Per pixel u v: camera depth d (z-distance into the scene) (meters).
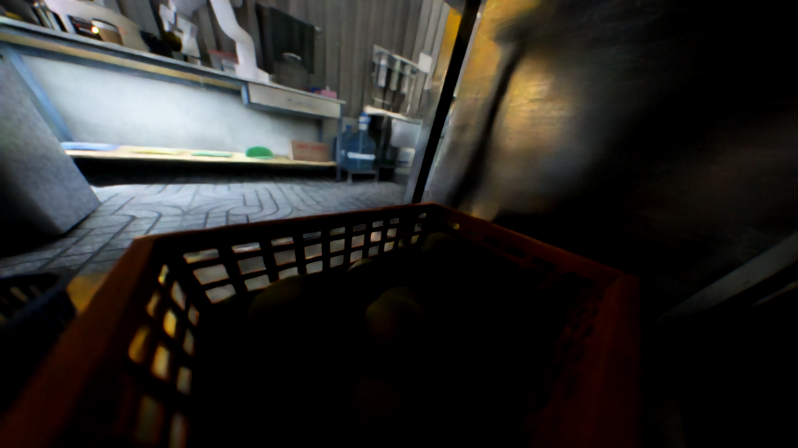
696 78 0.242
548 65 0.349
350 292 0.272
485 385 0.200
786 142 0.209
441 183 0.589
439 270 0.291
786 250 0.348
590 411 0.095
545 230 0.399
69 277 0.176
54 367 0.084
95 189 0.930
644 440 0.176
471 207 0.524
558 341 0.215
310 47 1.441
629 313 0.162
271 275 0.273
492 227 0.329
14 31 0.693
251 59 1.076
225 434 0.120
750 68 0.217
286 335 0.151
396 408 0.128
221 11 0.895
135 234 0.628
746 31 0.215
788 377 0.213
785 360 0.227
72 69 1.038
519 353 0.237
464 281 0.301
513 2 0.372
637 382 0.109
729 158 0.235
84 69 1.056
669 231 0.279
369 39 1.694
